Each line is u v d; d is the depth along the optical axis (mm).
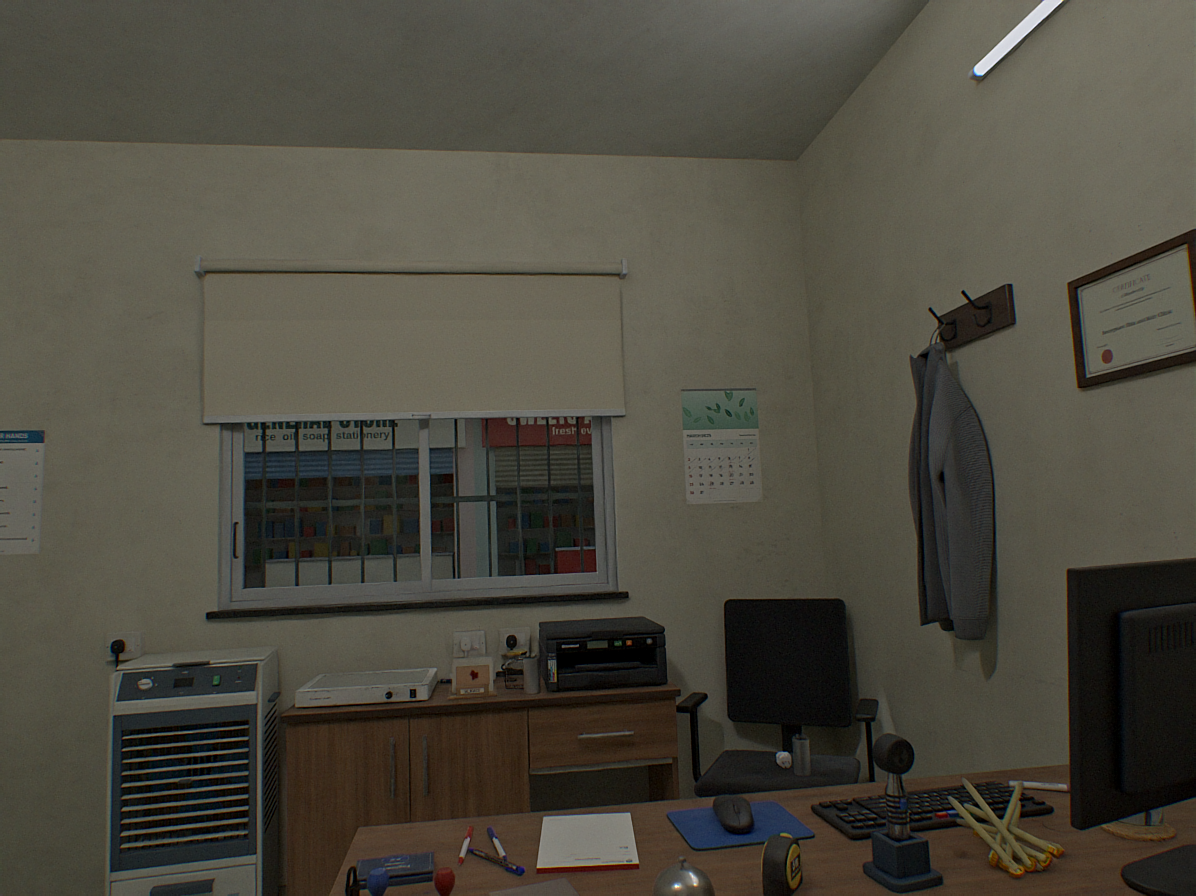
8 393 2697
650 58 2464
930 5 2234
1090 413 1685
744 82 2618
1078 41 1690
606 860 1156
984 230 2023
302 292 2846
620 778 2805
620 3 2201
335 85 2542
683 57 2466
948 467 1981
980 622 1957
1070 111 1719
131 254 2802
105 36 2250
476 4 2182
